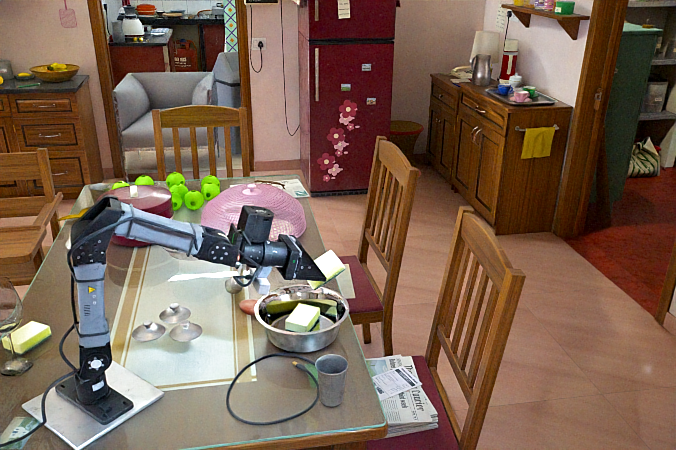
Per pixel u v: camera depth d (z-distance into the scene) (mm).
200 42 7662
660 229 4074
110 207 1183
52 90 4076
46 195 2448
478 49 4338
